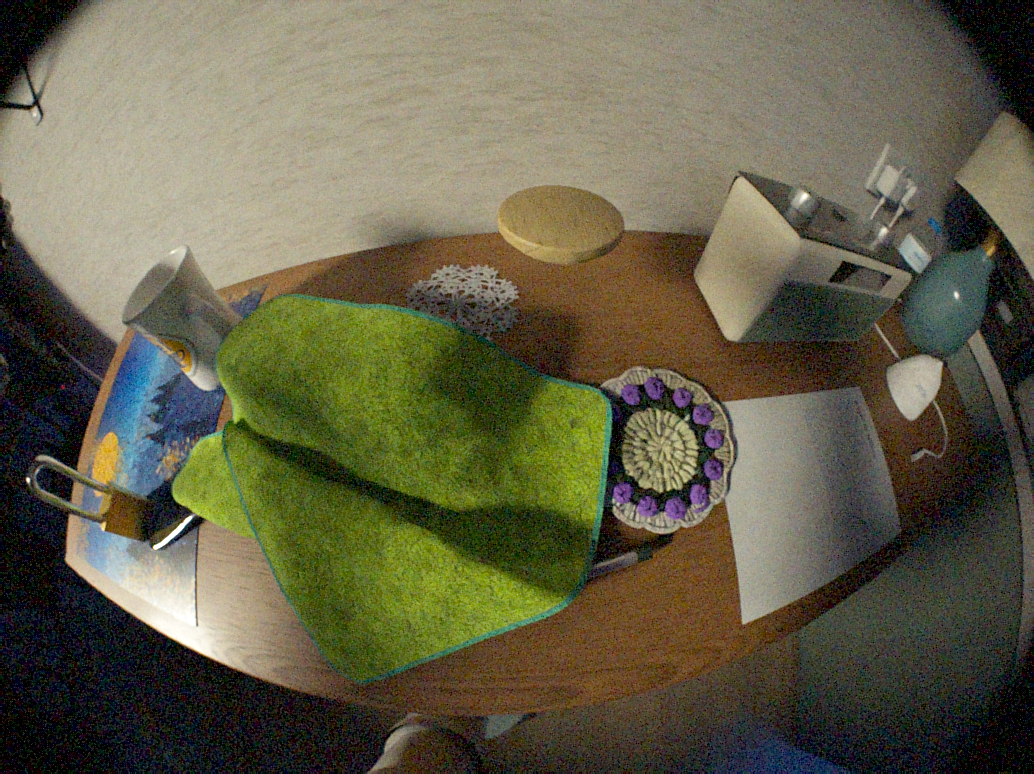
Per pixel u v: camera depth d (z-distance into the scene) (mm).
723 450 210
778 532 181
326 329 192
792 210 159
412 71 185
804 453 207
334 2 109
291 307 207
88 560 143
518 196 208
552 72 196
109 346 364
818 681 494
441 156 265
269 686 650
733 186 193
